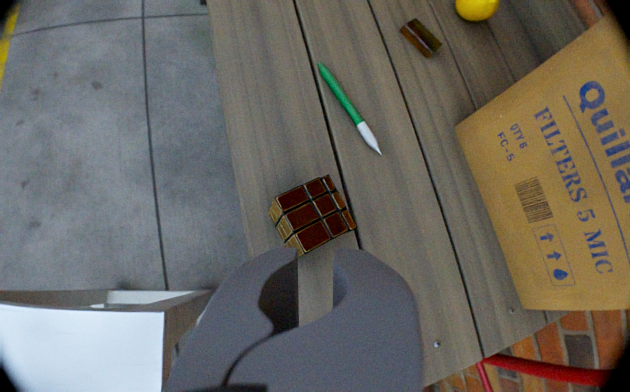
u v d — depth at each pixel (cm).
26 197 98.9
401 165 37.8
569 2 44.7
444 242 36.3
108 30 124.3
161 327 24.2
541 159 30.7
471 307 35.1
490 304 35.5
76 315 22.7
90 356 22.1
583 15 44.3
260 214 31.8
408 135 39.4
